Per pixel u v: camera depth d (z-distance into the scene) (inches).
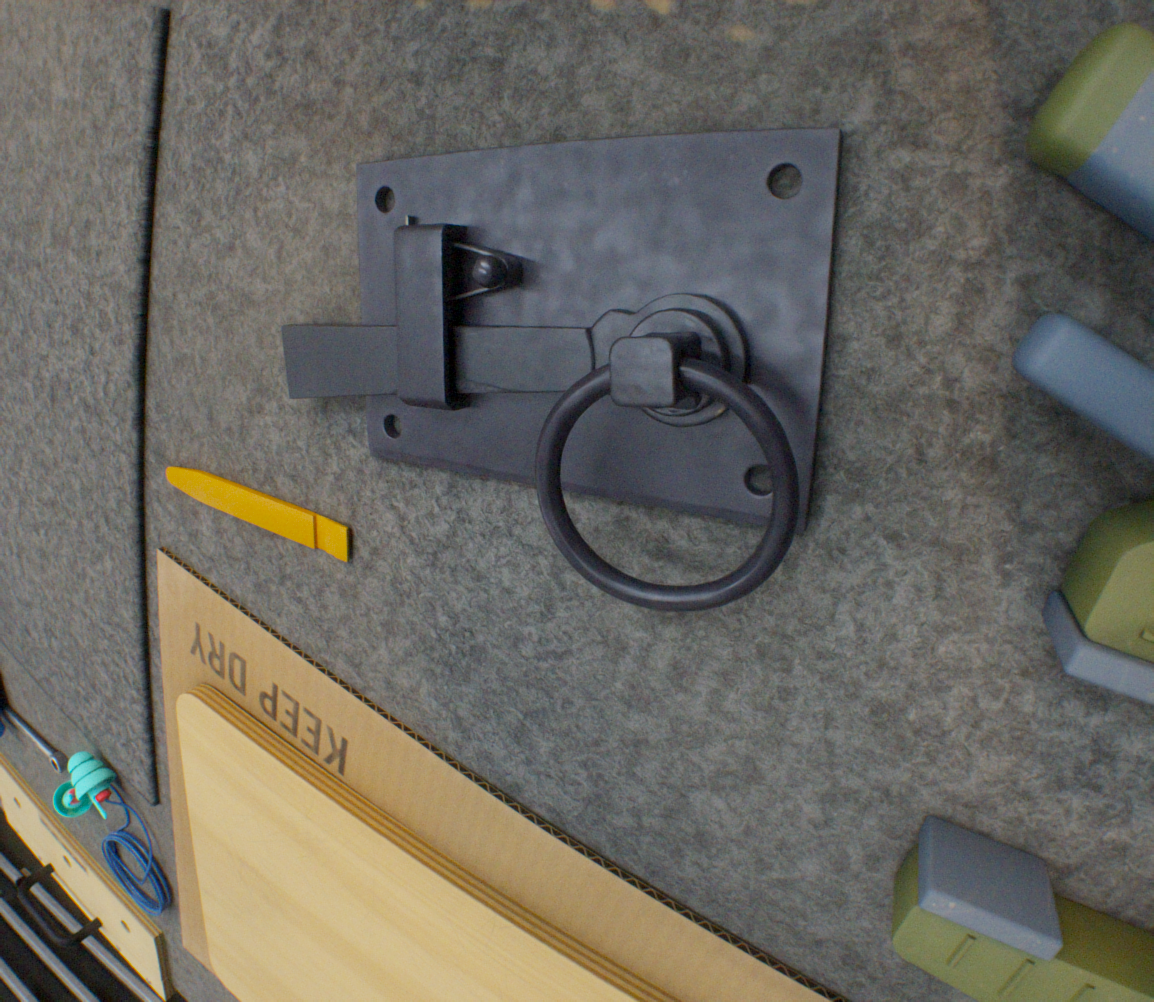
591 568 6.99
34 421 14.51
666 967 9.39
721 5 6.06
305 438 10.27
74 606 15.85
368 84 8.14
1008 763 6.60
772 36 5.94
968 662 6.56
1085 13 4.77
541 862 9.96
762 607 7.49
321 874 12.50
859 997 8.20
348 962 13.13
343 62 8.23
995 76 5.21
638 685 8.54
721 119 6.37
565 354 7.34
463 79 7.52
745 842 8.40
